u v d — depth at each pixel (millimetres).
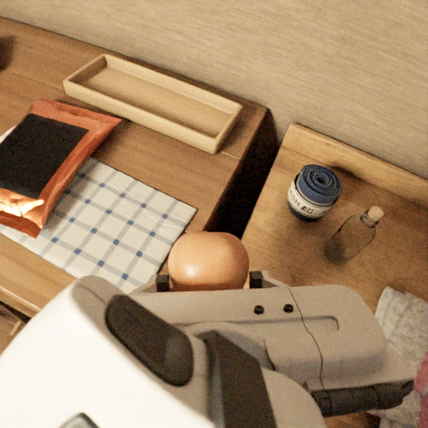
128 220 329
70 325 76
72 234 307
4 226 297
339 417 303
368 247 435
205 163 399
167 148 402
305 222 439
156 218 336
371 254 429
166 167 383
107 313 82
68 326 76
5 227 296
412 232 469
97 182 349
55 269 286
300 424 90
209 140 392
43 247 293
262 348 149
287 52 424
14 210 295
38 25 530
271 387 99
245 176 643
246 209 724
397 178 485
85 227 315
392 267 423
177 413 74
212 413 73
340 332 161
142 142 400
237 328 149
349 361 146
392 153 481
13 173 304
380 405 133
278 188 467
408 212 492
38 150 326
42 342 77
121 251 307
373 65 394
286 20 391
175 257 237
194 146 409
